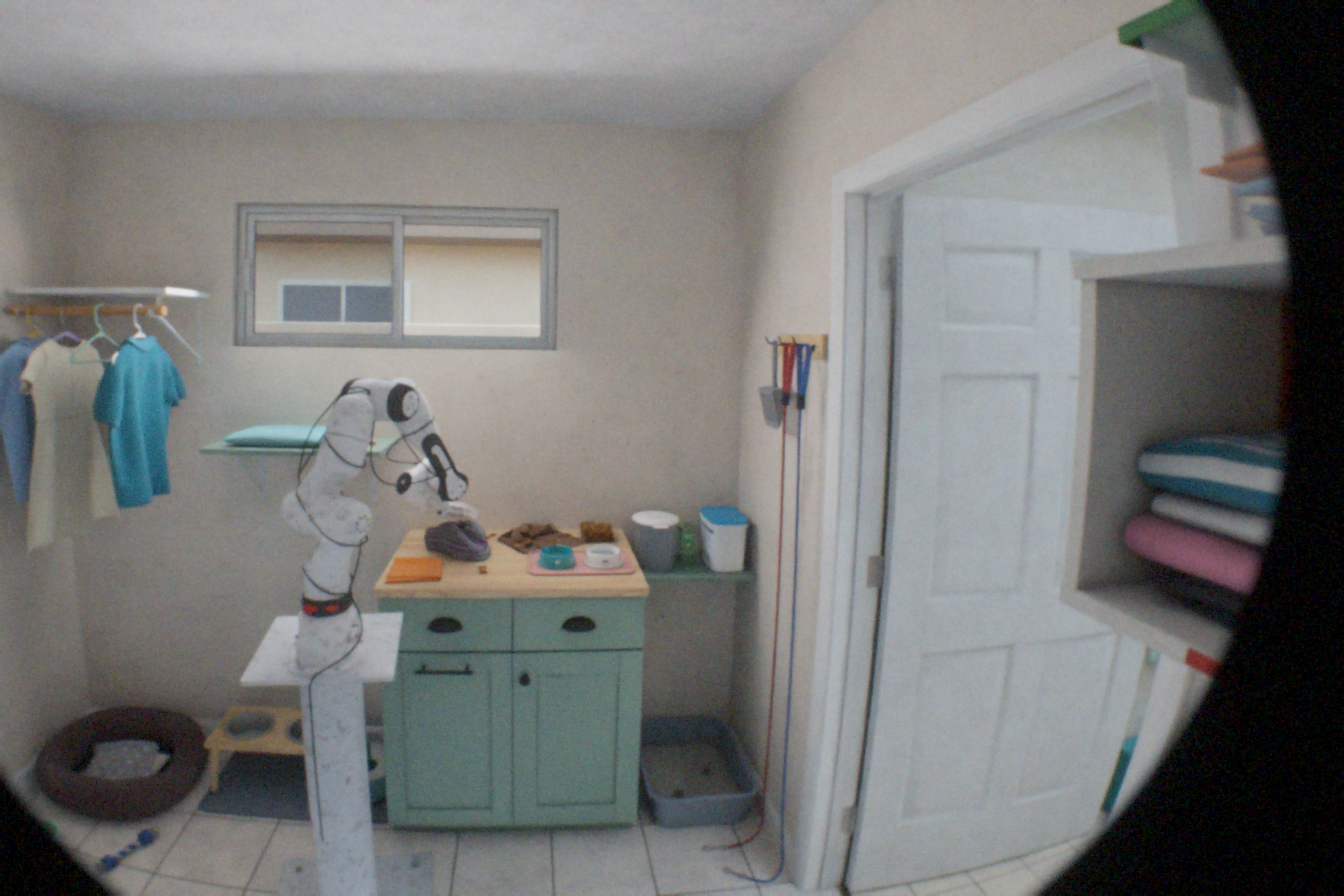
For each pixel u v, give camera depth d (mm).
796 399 1871
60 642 2089
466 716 1793
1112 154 1715
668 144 2323
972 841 1589
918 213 1530
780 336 1957
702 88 1943
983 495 1559
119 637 2227
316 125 2232
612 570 1915
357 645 1467
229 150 2212
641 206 2322
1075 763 1598
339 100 2064
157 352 1997
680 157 2327
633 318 2331
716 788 2046
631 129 2312
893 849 1579
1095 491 507
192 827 1762
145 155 2189
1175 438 512
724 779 2096
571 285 2312
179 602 2241
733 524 2150
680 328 2345
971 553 1563
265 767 2115
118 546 2219
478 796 1802
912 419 1543
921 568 1555
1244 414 520
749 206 2301
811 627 1719
